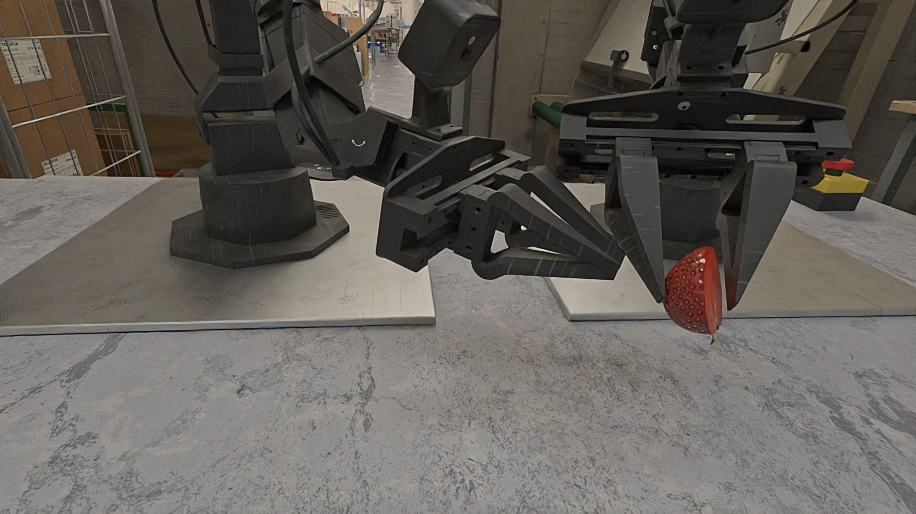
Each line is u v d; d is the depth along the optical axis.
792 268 0.582
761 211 0.241
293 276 0.508
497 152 0.341
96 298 0.454
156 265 0.516
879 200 1.228
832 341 0.463
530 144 3.559
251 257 0.524
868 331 0.483
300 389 0.369
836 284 0.550
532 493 0.297
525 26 3.194
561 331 0.455
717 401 0.380
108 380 0.371
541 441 0.334
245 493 0.289
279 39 0.332
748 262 0.238
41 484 0.291
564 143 0.284
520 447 0.329
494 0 3.150
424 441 0.329
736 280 0.240
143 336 0.421
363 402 0.360
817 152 0.260
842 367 0.428
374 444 0.325
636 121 0.288
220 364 0.392
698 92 0.264
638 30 2.688
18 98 1.248
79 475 0.297
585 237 0.279
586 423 0.351
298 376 0.383
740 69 0.293
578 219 0.278
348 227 0.617
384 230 0.240
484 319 0.468
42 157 1.325
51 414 0.339
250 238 0.549
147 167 1.674
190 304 0.452
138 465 0.304
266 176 0.551
